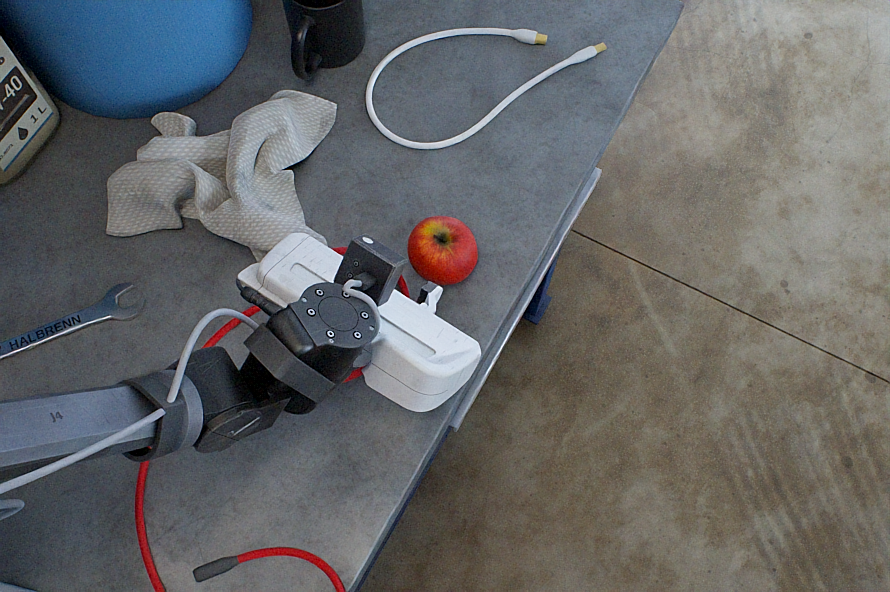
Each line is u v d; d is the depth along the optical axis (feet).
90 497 2.604
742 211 6.209
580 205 3.767
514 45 3.176
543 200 2.962
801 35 6.734
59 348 2.762
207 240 2.896
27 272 2.849
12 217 2.916
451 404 2.715
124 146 3.013
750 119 6.470
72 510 2.590
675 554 5.395
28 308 2.806
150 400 1.856
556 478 5.546
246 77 3.115
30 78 2.792
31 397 1.669
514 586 5.319
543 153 3.024
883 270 6.066
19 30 2.688
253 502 2.605
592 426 5.664
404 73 3.129
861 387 5.776
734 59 6.650
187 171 2.782
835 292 6.006
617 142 6.390
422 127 3.053
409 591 5.301
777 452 5.621
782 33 6.738
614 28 3.206
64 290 2.829
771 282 6.025
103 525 2.577
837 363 5.831
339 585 2.503
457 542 5.404
